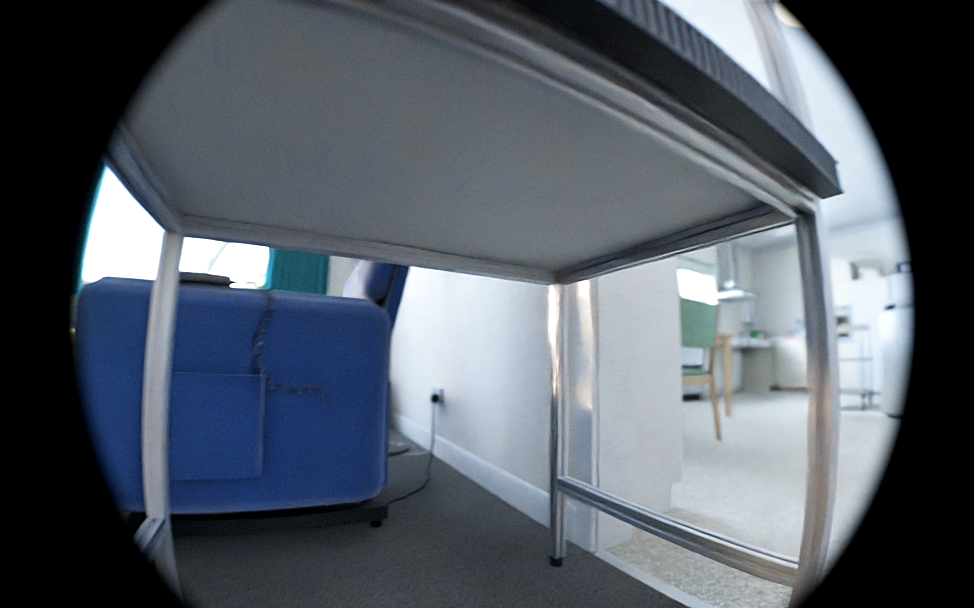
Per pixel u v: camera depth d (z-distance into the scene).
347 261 3.288
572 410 1.028
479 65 0.269
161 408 0.512
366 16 0.191
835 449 0.397
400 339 2.708
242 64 0.254
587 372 0.963
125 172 0.339
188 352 0.734
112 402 0.644
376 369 0.936
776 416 3.125
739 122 0.287
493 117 0.334
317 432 0.849
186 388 0.690
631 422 1.002
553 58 0.224
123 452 0.643
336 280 3.226
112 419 0.640
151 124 0.310
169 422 0.667
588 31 0.212
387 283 1.124
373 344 0.937
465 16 0.194
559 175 0.439
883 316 2.611
